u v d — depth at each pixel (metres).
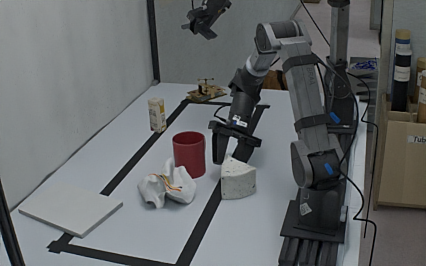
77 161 1.372
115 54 1.609
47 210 1.128
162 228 1.075
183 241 1.030
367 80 3.131
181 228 1.073
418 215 2.384
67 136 1.384
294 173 0.971
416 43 2.416
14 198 1.170
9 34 1.103
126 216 1.121
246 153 1.235
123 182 1.260
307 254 0.933
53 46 1.278
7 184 1.142
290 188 1.200
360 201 1.135
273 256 0.972
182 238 1.040
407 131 2.233
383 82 2.549
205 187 1.223
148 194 1.138
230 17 3.405
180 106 1.705
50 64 1.271
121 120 1.619
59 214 1.112
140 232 1.064
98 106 1.543
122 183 1.256
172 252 0.998
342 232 0.970
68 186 1.225
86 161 1.371
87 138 1.491
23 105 1.182
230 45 3.464
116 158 1.380
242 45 3.810
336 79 1.345
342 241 0.944
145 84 1.857
